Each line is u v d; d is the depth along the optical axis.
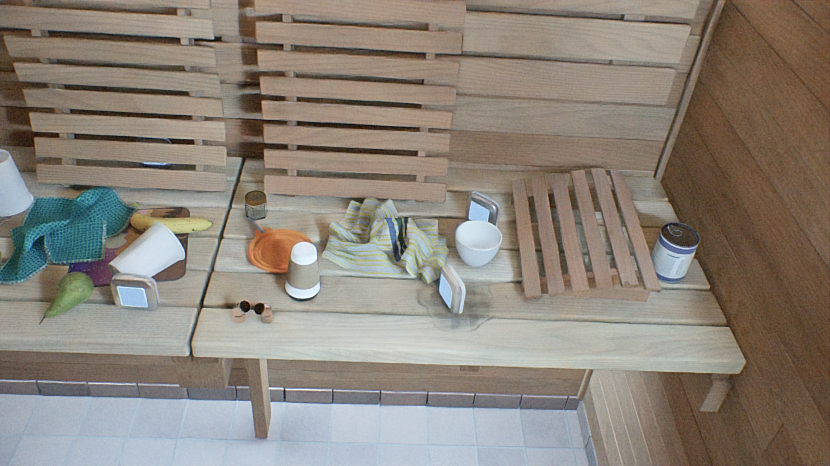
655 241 1.558
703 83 1.550
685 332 1.353
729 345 1.335
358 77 1.528
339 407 2.298
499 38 1.477
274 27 1.365
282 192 1.559
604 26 1.465
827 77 1.117
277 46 1.485
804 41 1.182
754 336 1.295
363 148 1.689
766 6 1.304
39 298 1.304
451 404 2.321
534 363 1.297
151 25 1.357
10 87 1.569
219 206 1.548
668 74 1.538
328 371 2.210
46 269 1.356
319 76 1.524
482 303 1.372
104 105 1.470
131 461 2.099
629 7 1.441
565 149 1.703
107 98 1.460
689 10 1.447
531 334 1.320
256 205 1.485
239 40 1.489
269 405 2.188
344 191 1.565
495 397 2.302
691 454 1.523
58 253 1.387
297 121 1.643
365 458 2.163
